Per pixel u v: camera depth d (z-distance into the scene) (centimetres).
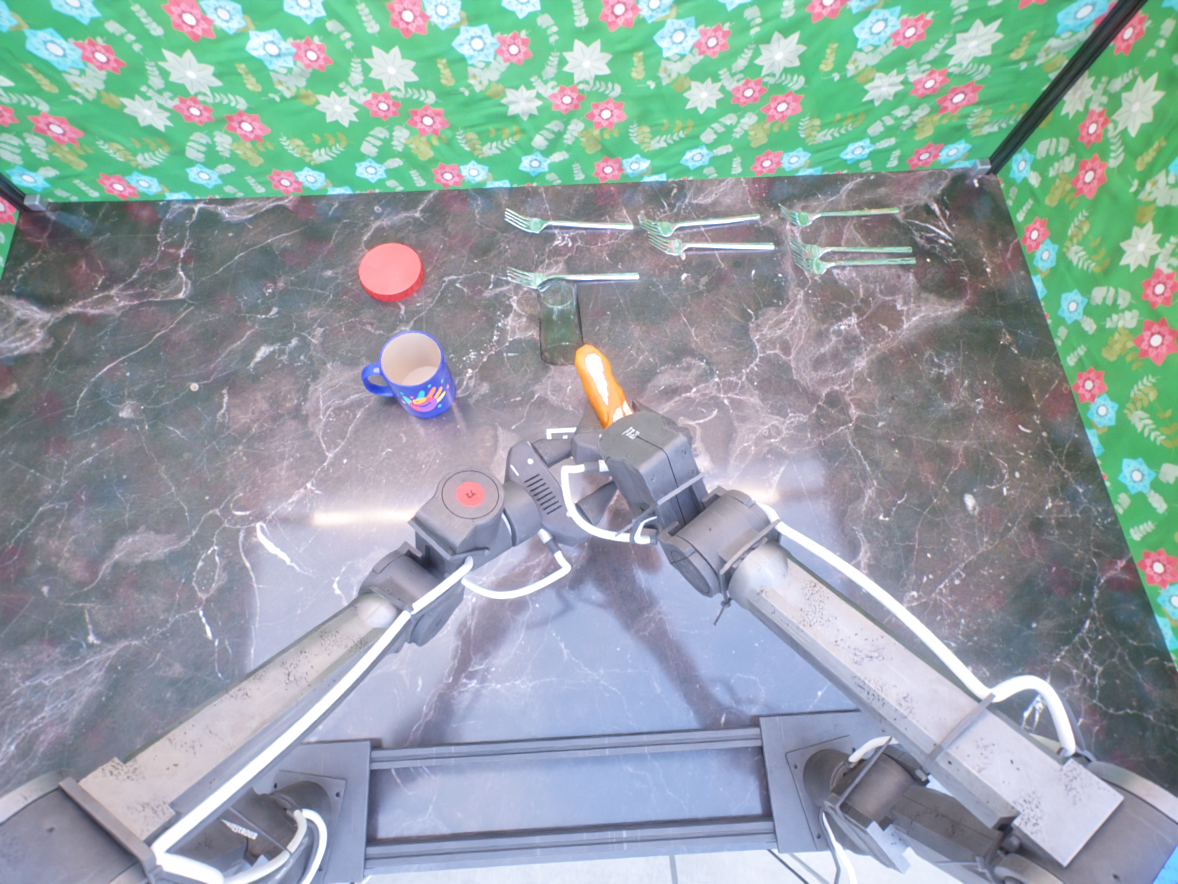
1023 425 88.4
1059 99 90.3
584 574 81.2
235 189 99.5
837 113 92.1
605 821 71.8
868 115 92.7
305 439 87.3
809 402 89.5
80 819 33.1
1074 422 88.6
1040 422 88.6
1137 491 81.1
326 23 75.9
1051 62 86.9
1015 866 32.9
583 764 73.8
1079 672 77.5
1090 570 81.7
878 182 102.6
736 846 71.1
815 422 88.5
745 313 94.3
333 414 88.6
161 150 92.0
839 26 79.8
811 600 43.5
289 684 43.2
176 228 99.0
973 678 36.8
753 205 101.0
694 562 47.4
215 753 37.8
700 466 86.2
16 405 88.8
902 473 86.0
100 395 89.4
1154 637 79.0
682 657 77.9
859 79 87.0
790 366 91.4
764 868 145.4
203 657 77.6
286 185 99.2
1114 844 31.6
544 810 72.2
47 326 93.0
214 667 77.2
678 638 78.6
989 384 90.5
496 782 73.1
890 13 78.7
